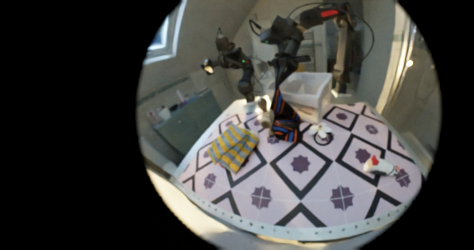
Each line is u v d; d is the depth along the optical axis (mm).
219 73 1487
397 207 62
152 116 387
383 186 107
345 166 173
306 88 314
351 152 198
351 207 101
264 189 159
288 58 235
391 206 69
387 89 468
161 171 118
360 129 251
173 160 571
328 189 142
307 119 321
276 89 262
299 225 95
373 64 1053
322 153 216
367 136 223
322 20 220
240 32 1203
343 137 243
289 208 124
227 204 125
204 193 136
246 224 97
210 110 997
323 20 228
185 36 481
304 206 124
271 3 919
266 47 1221
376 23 697
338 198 122
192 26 473
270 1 897
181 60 624
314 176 172
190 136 684
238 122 387
